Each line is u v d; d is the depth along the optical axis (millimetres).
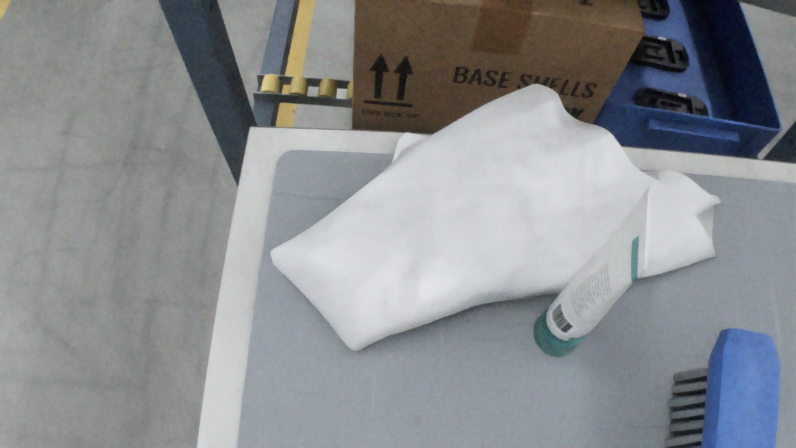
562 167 378
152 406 1194
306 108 1504
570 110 723
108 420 1179
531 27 602
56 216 1381
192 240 1354
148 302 1291
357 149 424
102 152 1456
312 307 374
